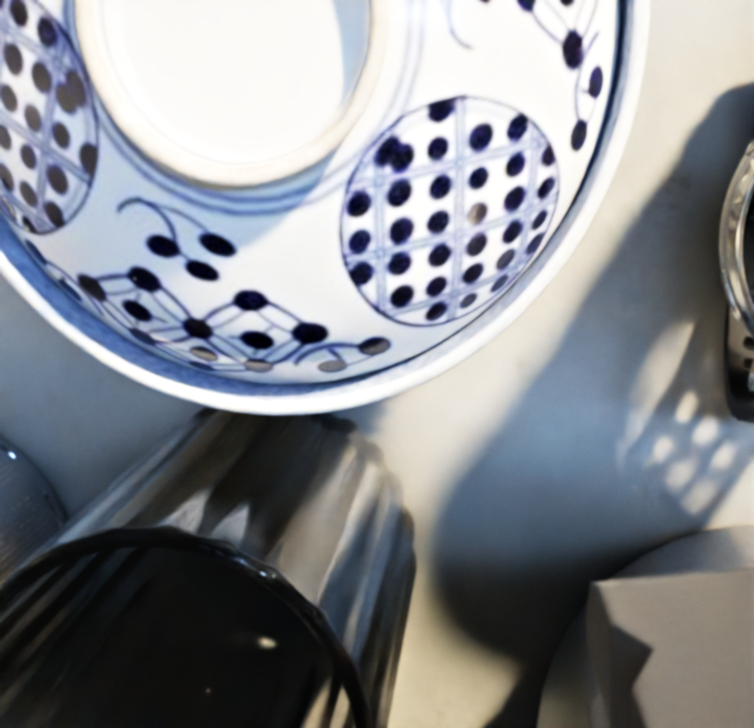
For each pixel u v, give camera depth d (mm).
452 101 188
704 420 270
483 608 283
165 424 284
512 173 194
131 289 204
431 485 279
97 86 183
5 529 264
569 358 271
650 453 272
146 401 284
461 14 185
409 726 290
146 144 183
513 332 271
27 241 213
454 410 276
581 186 208
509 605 282
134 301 205
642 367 269
